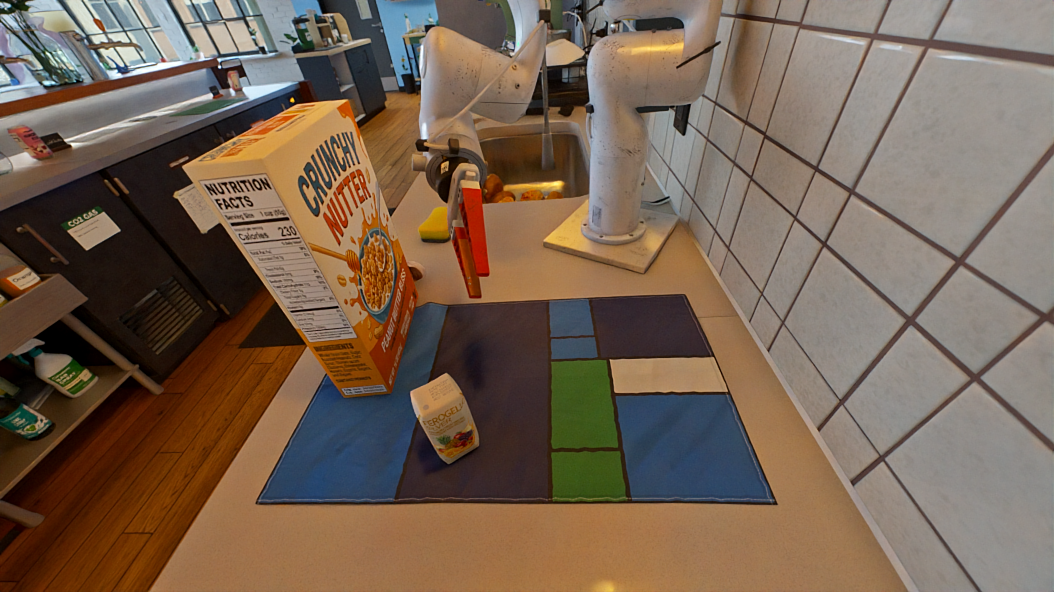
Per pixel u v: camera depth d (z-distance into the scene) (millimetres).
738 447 382
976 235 234
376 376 447
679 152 748
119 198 1486
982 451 235
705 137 626
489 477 380
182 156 1725
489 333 542
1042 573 207
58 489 1332
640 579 305
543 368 483
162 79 2182
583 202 845
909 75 271
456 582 314
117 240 1472
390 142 4390
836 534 318
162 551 1144
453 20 2914
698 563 310
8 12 1695
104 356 1542
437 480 381
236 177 283
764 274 469
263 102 2237
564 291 603
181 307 1727
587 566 315
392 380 478
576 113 1442
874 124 301
